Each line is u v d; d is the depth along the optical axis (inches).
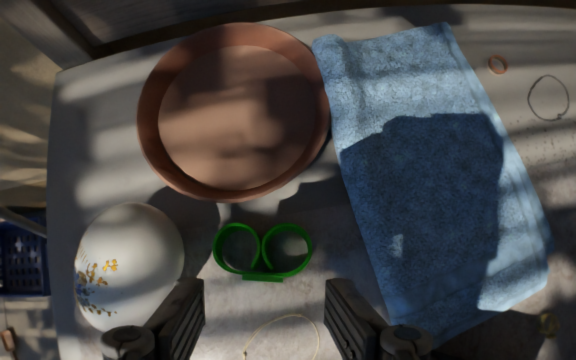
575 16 11.91
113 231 7.43
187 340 4.33
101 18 10.89
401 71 10.72
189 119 11.11
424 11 12.04
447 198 9.52
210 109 11.15
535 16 11.91
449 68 10.67
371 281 9.70
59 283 10.21
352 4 14.58
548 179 10.08
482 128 10.10
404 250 9.07
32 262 43.71
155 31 14.21
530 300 9.15
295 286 9.79
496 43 11.59
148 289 7.58
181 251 8.61
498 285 8.80
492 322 9.11
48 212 10.85
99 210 10.77
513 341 8.88
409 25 11.89
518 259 8.93
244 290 9.83
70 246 10.38
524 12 11.97
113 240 7.31
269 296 9.76
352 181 9.58
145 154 10.00
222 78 11.42
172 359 3.54
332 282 5.69
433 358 7.98
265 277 8.73
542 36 11.64
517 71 11.26
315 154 9.76
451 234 9.27
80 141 11.44
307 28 12.02
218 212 10.56
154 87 10.92
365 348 3.70
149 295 7.64
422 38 10.92
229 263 10.04
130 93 11.77
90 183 11.02
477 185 9.56
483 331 9.06
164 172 9.99
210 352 9.41
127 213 7.89
